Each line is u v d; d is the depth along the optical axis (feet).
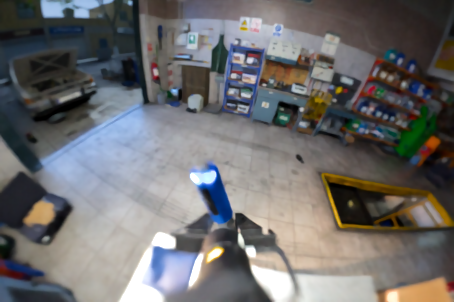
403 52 5.233
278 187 4.997
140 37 7.476
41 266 1.265
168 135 6.983
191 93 10.168
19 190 1.785
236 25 7.810
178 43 9.065
